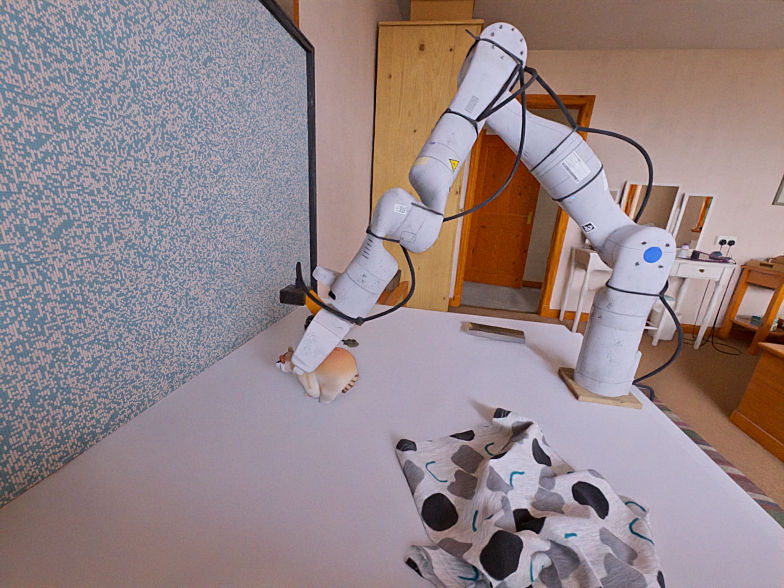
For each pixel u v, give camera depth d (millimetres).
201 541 323
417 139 1856
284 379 616
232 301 692
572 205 564
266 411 522
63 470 391
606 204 569
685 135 2637
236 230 680
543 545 307
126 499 361
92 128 390
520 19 2247
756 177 2631
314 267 1080
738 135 2574
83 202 389
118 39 409
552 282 3142
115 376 452
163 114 483
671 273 2558
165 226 507
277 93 778
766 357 1579
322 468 420
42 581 282
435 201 466
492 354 783
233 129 638
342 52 1349
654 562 316
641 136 2692
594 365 612
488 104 474
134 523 336
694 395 1963
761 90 2471
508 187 4058
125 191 438
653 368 2284
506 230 4203
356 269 471
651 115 2639
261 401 547
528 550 303
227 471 406
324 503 372
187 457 422
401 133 1863
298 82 873
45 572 289
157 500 362
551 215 4186
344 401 562
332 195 1418
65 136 364
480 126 481
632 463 465
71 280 385
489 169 4093
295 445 455
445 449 461
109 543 315
